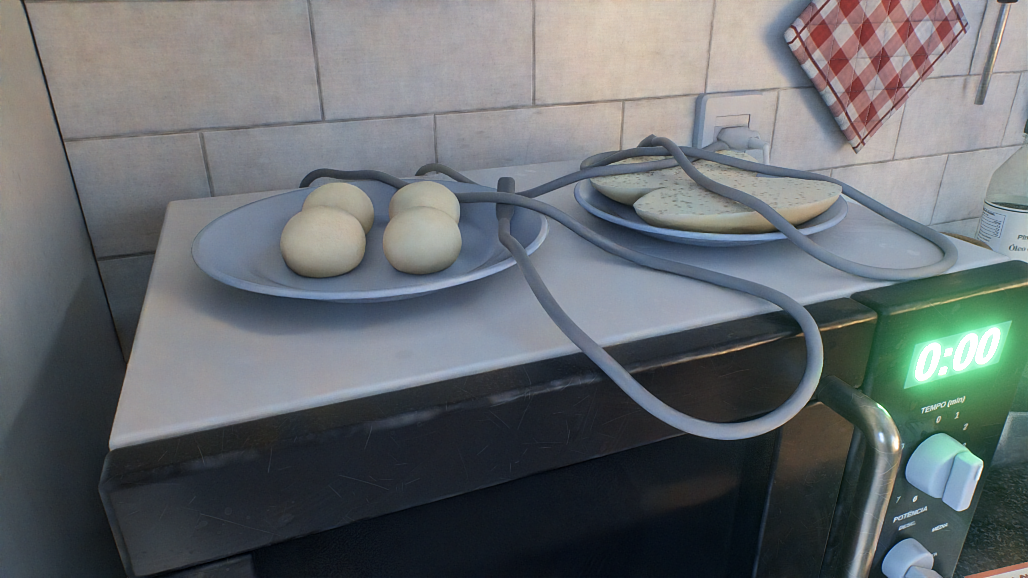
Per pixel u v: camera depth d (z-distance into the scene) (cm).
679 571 45.5
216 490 22.7
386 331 30.4
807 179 45.0
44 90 51.1
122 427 23.9
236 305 33.0
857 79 76.6
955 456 36.2
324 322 31.3
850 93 77.0
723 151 49.9
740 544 37.1
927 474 36.6
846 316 31.6
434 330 30.5
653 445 54.3
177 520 22.6
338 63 58.5
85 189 55.0
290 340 29.7
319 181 61.6
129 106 54.0
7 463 33.7
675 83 71.4
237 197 49.9
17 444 35.3
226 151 57.8
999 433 40.2
